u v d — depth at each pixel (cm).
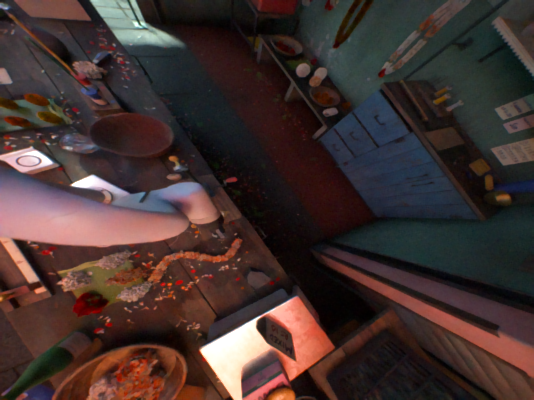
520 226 81.7
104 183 51.5
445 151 94.6
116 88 60.3
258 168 145.6
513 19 70.4
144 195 24.2
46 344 42.0
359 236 133.0
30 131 50.6
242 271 58.4
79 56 59.2
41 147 50.5
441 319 55.7
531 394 60.3
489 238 79.6
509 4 72.5
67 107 54.7
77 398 39.9
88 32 61.9
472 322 45.5
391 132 105.3
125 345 42.3
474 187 94.6
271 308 47.5
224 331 44.0
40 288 43.0
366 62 127.5
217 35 165.4
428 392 44.8
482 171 98.9
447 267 68.8
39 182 13.3
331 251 120.4
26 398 76.7
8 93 51.2
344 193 165.7
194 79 147.5
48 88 54.4
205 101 145.7
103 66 60.7
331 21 130.5
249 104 157.9
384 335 63.2
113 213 15.2
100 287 46.9
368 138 120.3
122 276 47.3
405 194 122.4
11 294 39.0
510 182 95.6
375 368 55.8
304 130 169.2
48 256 45.6
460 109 102.2
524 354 38.9
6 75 51.9
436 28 80.2
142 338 47.3
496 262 63.6
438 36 92.9
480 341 47.5
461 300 52.5
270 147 153.9
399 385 50.3
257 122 155.9
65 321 43.9
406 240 102.7
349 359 58.9
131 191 54.5
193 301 52.5
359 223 162.7
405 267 73.2
